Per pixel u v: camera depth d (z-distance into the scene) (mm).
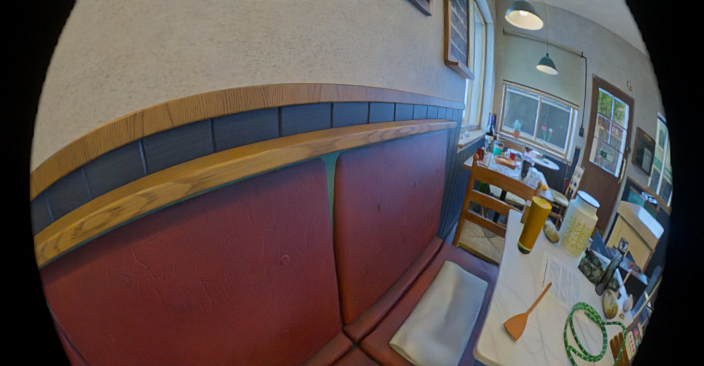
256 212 289
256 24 236
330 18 323
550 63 1189
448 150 1016
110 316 97
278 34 269
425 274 763
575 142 1437
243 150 246
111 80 97
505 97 2225
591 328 139
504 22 1721
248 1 209
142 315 148
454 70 822
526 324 244
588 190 1358
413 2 464
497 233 776
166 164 198
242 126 274
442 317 571
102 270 100
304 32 300
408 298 663
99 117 96
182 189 172
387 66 485
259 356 324
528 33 1514
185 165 196
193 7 153
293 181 329
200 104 205
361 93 415
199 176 185
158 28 128
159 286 177
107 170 121
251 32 236
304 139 297
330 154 380
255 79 273
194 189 184
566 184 1582
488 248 901
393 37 466
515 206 2144
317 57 338
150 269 167
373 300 616
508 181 674
